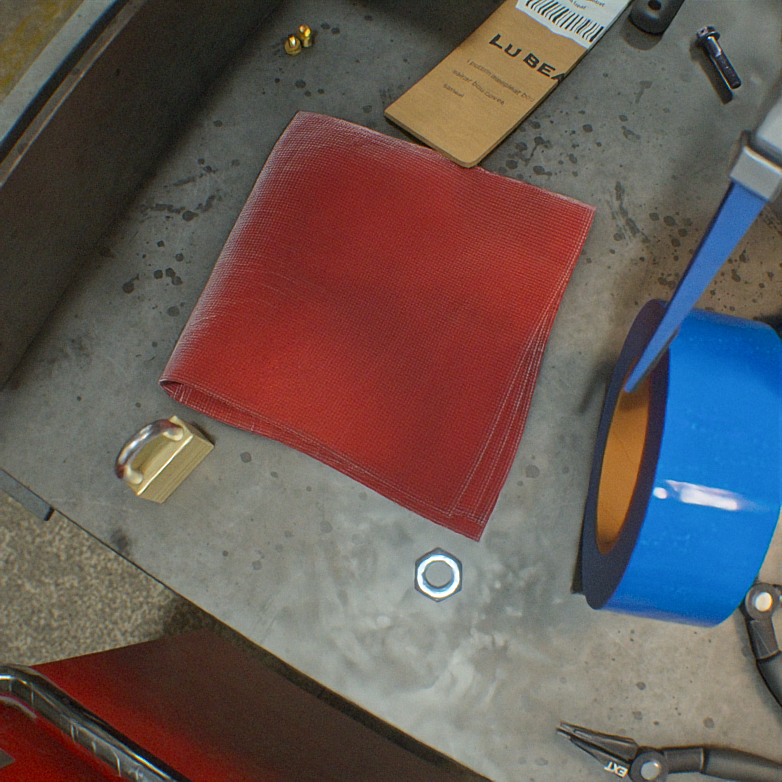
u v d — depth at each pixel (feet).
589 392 1.336
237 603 1.273
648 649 1.246
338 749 2.869
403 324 1.345
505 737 1.222
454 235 1.374
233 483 1.314
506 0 1.489
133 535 1.298
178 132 1.453
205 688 2.666
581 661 1.245
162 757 1.860
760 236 1.391
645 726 1.220
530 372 1.325
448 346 1.331
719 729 1.215
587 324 1.360
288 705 3.098
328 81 1.469
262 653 4.090
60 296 1.387
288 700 3.177
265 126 1.451
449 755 1.218
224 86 1.472
